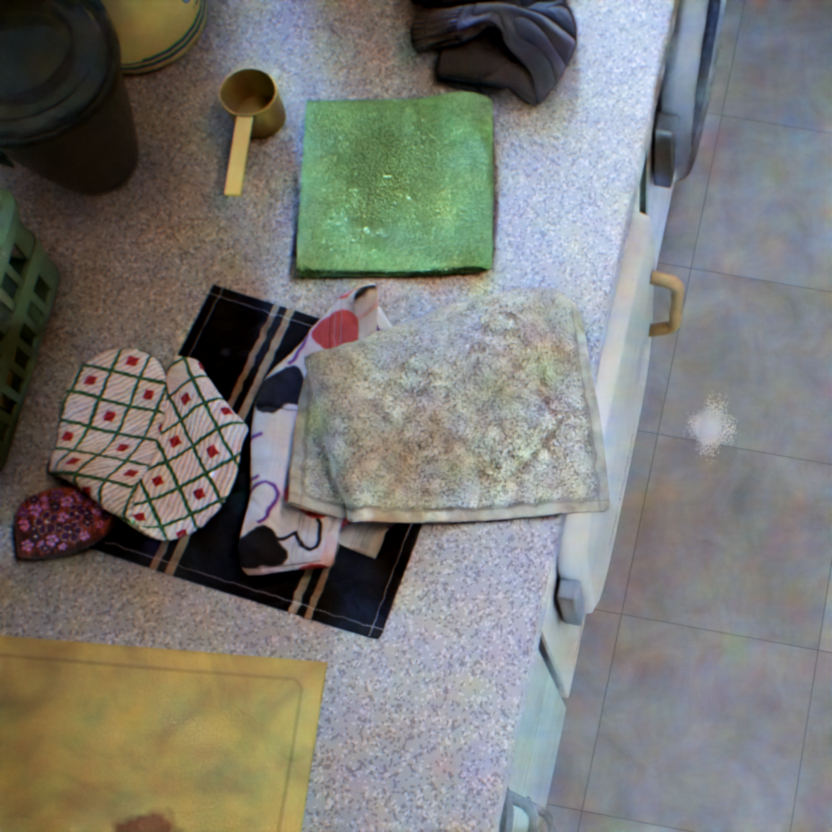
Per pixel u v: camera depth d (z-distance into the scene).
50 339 0.852
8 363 0.802
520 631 0.798
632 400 1.393
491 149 0.883
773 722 1.704
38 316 0.852
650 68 0.917
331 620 0.798
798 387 1.844
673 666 1.725
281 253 0.872
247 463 0.827
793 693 1.716
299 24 0.925
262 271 0.868
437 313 0.825
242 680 0.783
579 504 0.821
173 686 0.782
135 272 0.867
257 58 0.917
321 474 0.813
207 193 0.885
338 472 0.791
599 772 1.684
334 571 0.806
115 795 0.763
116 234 0.875
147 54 0.892
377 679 0.788
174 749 0.771
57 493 0.806
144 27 0.869
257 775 0.767
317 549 0.791
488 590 0.805
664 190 1.732
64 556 0.809
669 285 1.327
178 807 0.761
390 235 0.863
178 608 0.800
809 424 1.827
